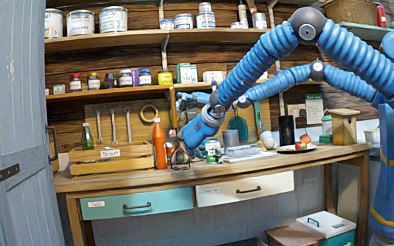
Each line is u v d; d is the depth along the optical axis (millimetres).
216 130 1171
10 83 804
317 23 776
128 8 1867
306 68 1495
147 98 1897
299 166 1599
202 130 1187
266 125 2057
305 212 2153
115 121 1835
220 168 1477
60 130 1773
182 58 1946
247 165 1508
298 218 2049
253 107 2036
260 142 1886
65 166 1778
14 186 761
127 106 1852
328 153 1622
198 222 1967
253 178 1535
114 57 1849
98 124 1787
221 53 2005
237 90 1017
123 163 1468
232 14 2025
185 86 1692
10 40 799
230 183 1507
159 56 1913
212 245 1990
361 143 1709
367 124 2301
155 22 1907
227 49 2014
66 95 1548
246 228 2048
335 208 2220
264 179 1549
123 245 1855
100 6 1826
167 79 1734
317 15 779
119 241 1853
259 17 1885
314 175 2168
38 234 905
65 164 1778
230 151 1670
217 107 1085
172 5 1932
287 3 2126
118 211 1383
